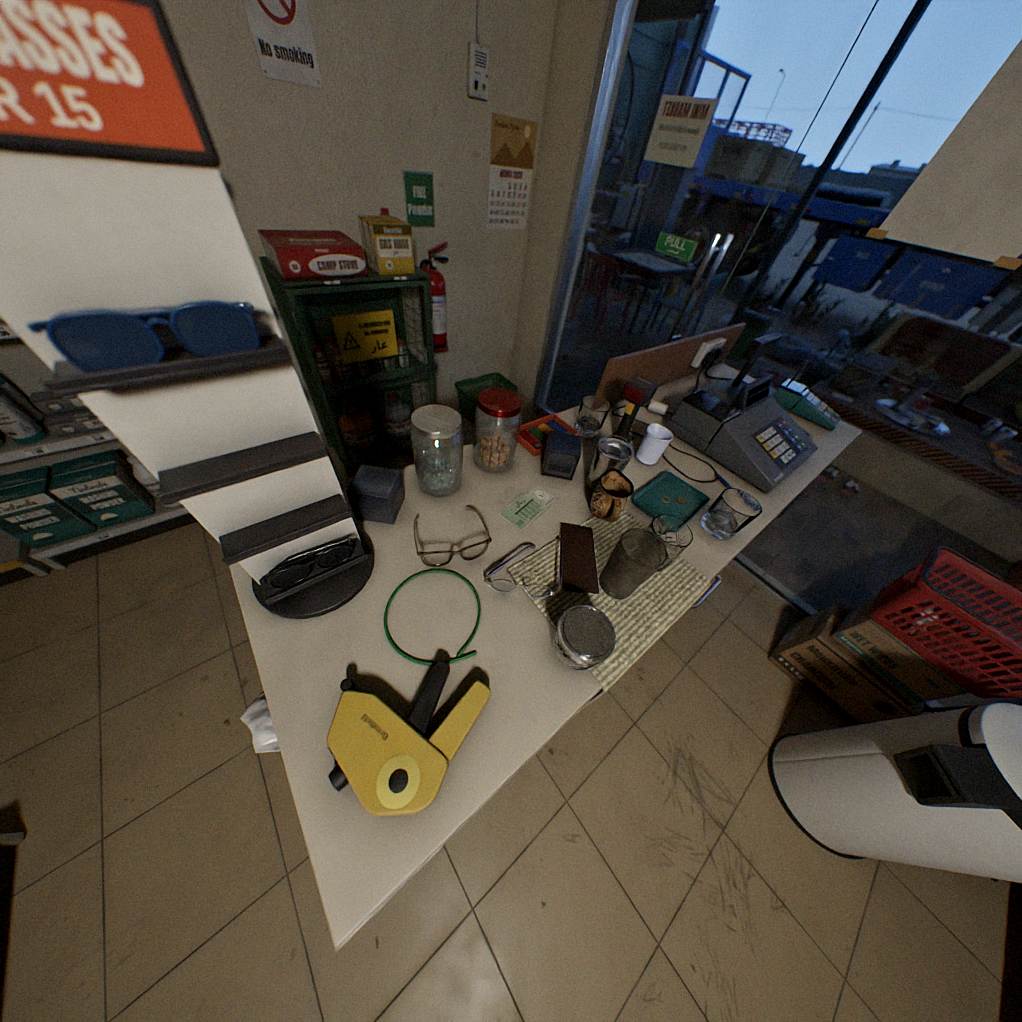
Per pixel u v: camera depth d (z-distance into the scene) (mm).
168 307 260
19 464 1344
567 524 725
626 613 596
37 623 1292
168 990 809
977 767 732
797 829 1157
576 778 1176
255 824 1009
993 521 2199
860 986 943
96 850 939
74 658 1232
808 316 4006
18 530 1270
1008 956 1016
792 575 1910
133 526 1475
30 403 1226
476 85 1434
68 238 224
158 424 318
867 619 1217
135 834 967
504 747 448
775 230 5510
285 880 944
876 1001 929
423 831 386
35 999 781
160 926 868
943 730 841
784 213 4884
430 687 460
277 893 927
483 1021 833
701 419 925
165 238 248
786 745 1256
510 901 969
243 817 1016
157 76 203
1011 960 1012
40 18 174
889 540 2209
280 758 1116
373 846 373
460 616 560
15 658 1210
